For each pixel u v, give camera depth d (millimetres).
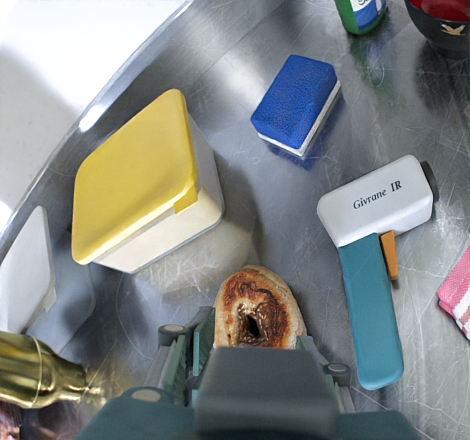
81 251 357
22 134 430
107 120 472
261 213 363
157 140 354
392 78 333
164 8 422
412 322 248
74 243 369
